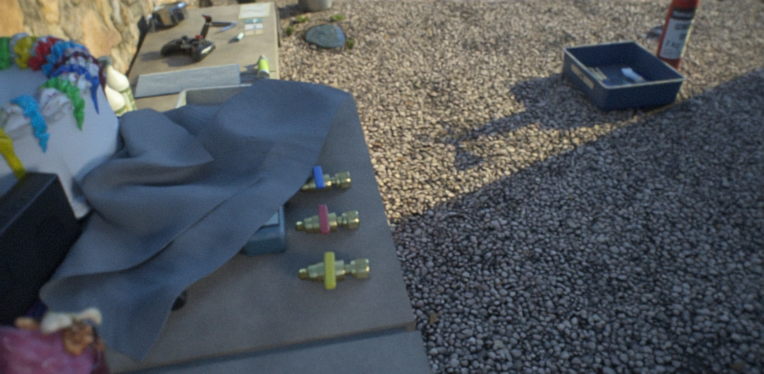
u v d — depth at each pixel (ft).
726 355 4.565
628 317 4.903
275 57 5.800
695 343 4.702
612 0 11.401
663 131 7.356
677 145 7.081
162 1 7.635
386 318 1.668
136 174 2.107
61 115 1.945
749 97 8.051
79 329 1.147
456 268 5.453
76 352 1.117
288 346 1.623
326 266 1.715
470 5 11.511
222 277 1.819
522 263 5.491
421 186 6.581
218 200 1.973
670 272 5.314
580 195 6.336
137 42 6.316
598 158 6.875
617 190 6.344
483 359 4.631
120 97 4.213
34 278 1.731
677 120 7.561
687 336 4.738
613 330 4.800
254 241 1.842
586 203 6.171
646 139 7.254
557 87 8.498
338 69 9.152
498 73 8.911
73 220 1.905
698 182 6.422
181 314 1.699
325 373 1.518
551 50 9.576
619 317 4.900
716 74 8.681
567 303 5.046
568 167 6.758
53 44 2.326
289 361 1.553
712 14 10.654
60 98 1.936
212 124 2.352
